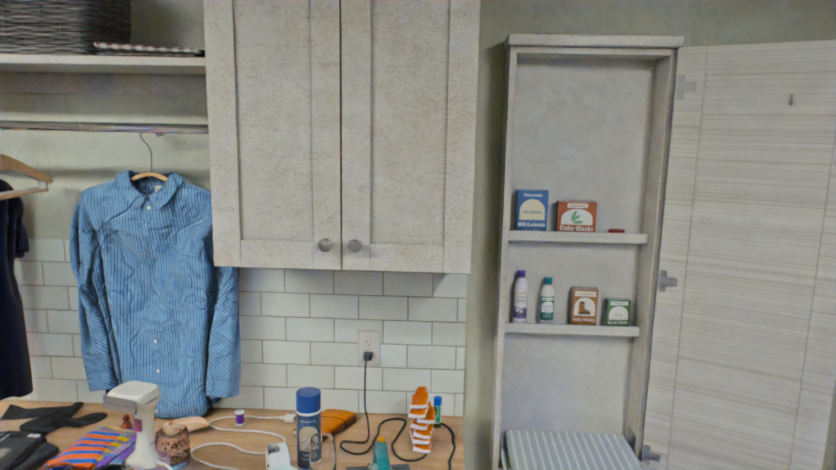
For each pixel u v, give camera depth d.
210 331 1.920
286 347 1.990
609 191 1.854
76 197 1.937
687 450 1.768
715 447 1.726
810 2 1.747
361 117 1.531
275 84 1.533
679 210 1.684
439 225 1.580
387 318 1.958
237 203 1.583
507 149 1.728
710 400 1.715
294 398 2.020
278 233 1.601
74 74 1.849
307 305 1.961
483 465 2.044
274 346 1.991
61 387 2.047
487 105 1.835
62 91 1.859
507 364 1.965
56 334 2.014
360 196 1.567
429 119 1.533
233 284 1.865
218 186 1.577
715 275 1.662
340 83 1.527
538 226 1.839
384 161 1.557
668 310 1.737
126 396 1.483
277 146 1.561
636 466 1.740
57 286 1.984
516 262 1.905
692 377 1.732
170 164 1.906
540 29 1.790
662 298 1.741
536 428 2.000
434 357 1.975
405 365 1.984
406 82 1.520
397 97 1.527
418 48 1.504
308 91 1.533
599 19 1.779
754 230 1.598
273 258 1.606
